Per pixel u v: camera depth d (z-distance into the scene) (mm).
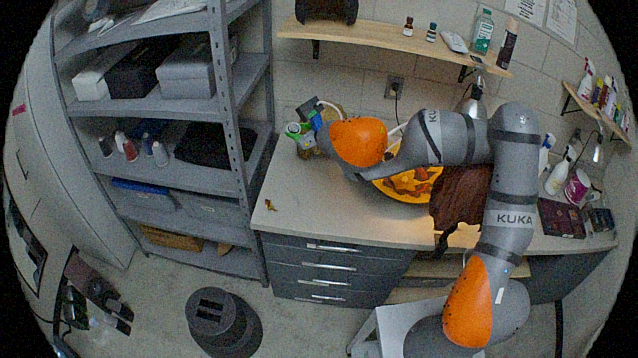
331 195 1122
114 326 1246
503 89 1122
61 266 1452
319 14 1036
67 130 1035
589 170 1284
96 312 1422
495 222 552
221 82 770
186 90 886
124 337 1364
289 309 1680
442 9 935
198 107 878
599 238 974
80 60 1000
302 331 1588
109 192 1489
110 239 1508
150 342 1394
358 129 683
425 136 627
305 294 1535
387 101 1285
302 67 1218
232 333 1253
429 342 707
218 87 783
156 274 1735
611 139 1064
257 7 1031
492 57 922
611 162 1155
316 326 1615
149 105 889
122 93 907
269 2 976
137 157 1218
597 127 1072
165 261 1813
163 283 1699
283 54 1181
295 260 1255
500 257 515
